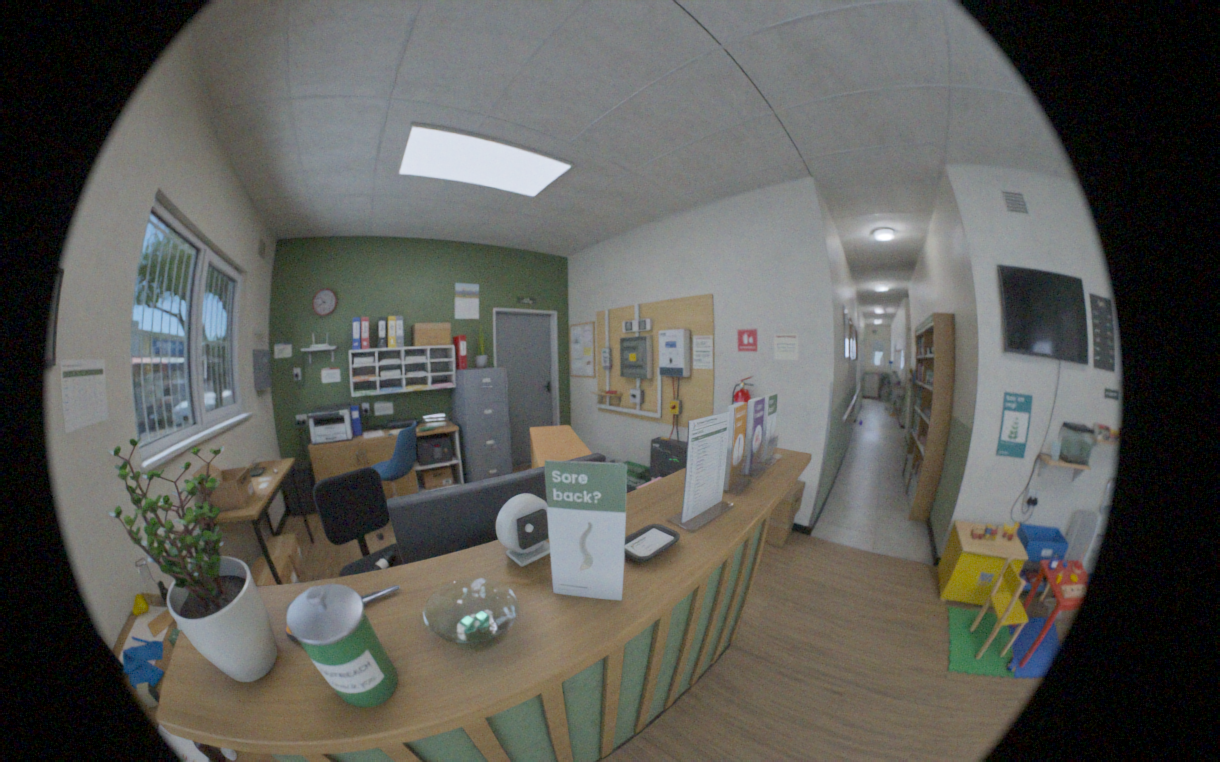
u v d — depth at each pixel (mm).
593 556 377
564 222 3032
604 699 516
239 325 1435
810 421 1980
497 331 3845
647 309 3195
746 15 484
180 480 561
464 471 3279
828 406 1853
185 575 86
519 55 857
